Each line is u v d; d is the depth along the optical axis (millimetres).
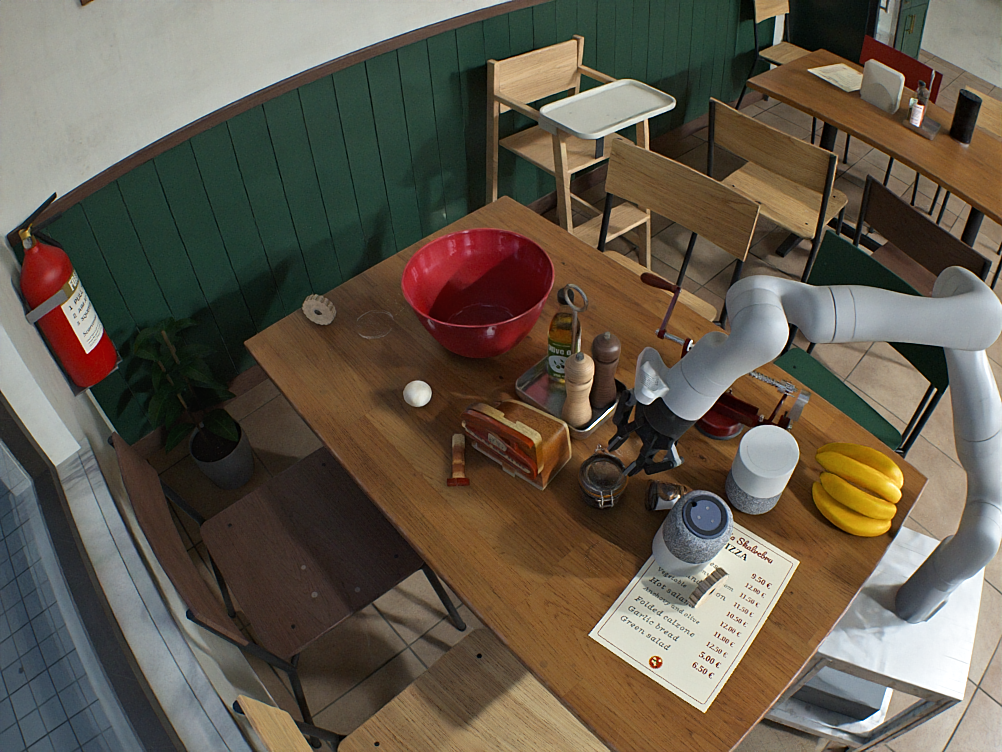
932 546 1158
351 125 2003
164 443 2153
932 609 1004
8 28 1085
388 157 2176
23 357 1036
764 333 731
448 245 1347
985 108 2251
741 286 776
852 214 2862
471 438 1188
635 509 1073
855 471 988
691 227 1733
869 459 999
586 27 2420
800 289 755
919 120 1942
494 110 2178
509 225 1600
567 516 1073
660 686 874
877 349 2278
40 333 1388
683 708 847
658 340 1321
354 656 1664
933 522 1774
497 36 2170
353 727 1530
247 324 2155
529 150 2230
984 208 1659
